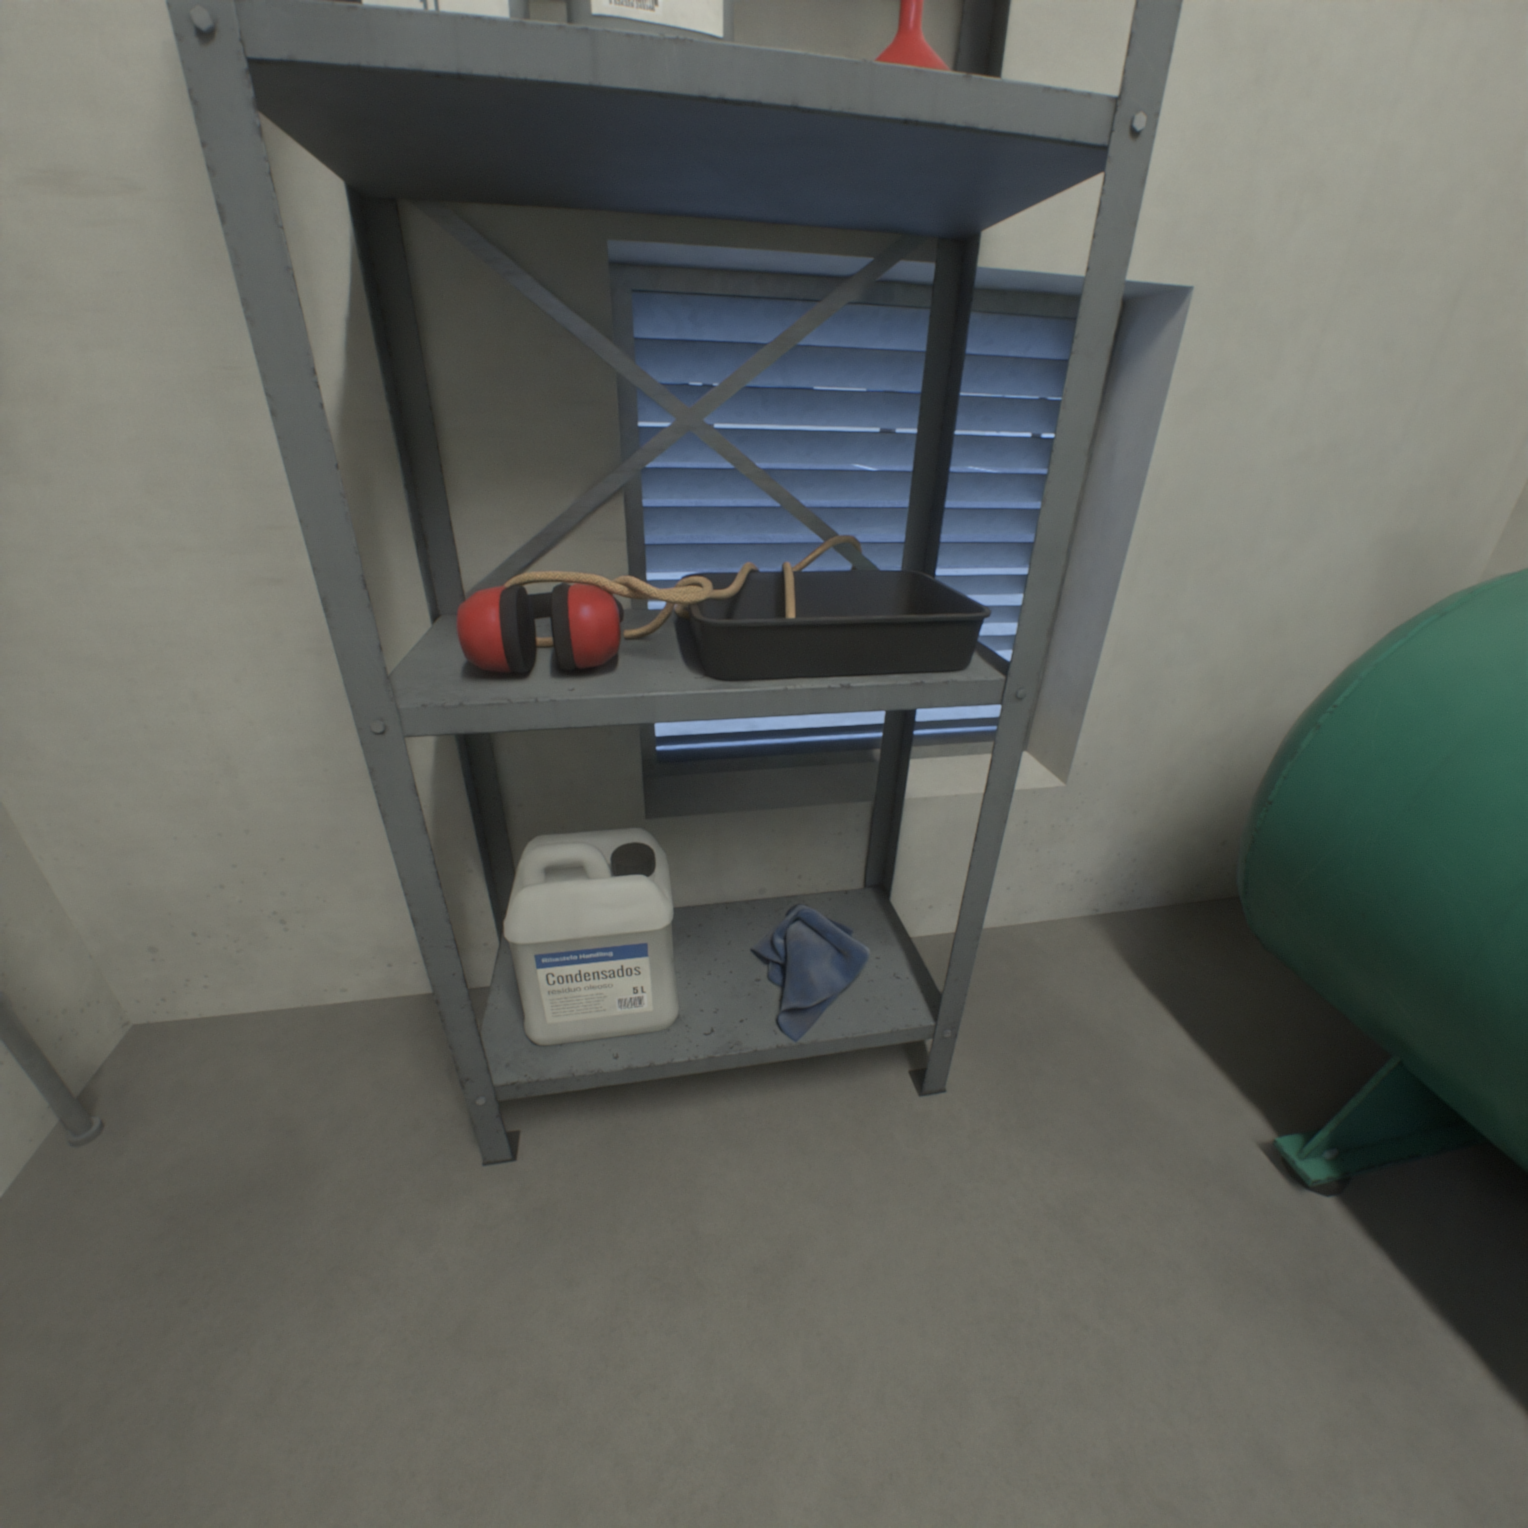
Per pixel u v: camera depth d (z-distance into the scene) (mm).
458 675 619
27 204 578
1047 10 651
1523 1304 707
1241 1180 834
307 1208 777
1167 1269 742
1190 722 1115
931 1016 886
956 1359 667
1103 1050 1009
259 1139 849
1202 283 799
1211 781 1187
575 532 800
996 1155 860
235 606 765
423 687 590
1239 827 1257
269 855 916
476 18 376
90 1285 695
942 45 650
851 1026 868
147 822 862
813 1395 639
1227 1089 951
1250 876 842
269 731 838
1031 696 662
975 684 648
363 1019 1026
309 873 940
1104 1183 829
